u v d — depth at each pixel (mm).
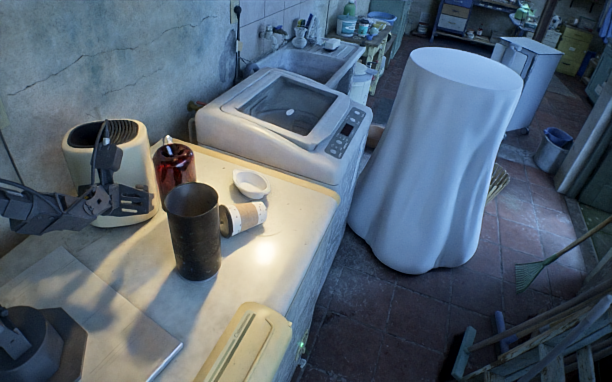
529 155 3108
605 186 2415
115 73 1063
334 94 1484
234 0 1546
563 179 2618
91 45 948
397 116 1708
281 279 774
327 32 3045
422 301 1785
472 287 1875
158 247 812
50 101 880
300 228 903
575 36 5078
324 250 1098
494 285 1893
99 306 659
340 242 1912
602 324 995
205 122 1217
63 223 520
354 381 1434
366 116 1450
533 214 2424
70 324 612
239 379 588
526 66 2910
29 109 829
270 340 654
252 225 859
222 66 1634
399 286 1854
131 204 677
